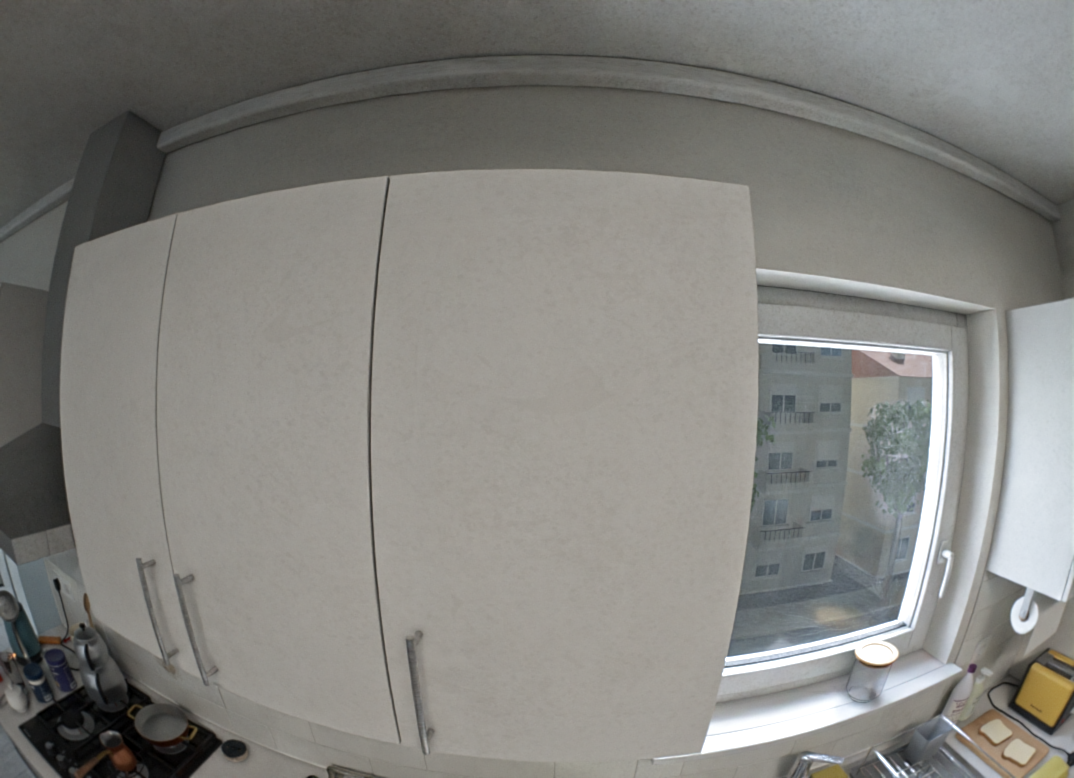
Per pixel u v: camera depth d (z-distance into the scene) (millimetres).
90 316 445
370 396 441
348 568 431
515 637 427
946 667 713
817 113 727
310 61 665
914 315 872
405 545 431
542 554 429
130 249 445
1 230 757
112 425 440
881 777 580
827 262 759
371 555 431
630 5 570
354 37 621
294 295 438
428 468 432
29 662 423
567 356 432
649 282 433
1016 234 751
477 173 438
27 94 308
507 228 436
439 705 426
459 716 426
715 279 432
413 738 425
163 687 752
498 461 431
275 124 783
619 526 428
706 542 426
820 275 759
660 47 679
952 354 848
